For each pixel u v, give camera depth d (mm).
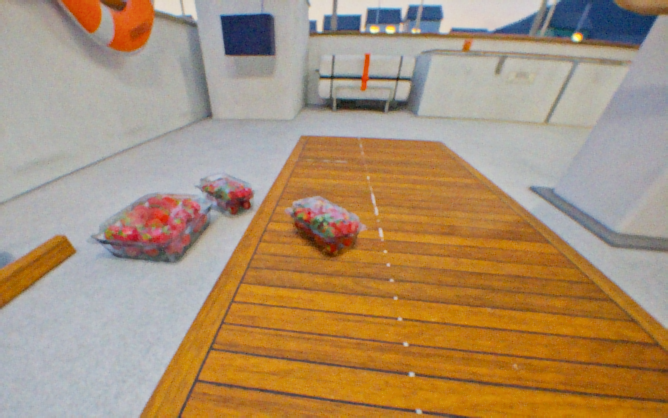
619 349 389
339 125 1835
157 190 892
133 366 373
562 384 347
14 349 392
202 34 1707
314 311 455
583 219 712
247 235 653
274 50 1640
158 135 1574
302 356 385
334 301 474
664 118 546
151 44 1419
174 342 406
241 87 1885
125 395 339
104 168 1094
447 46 2341
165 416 318
